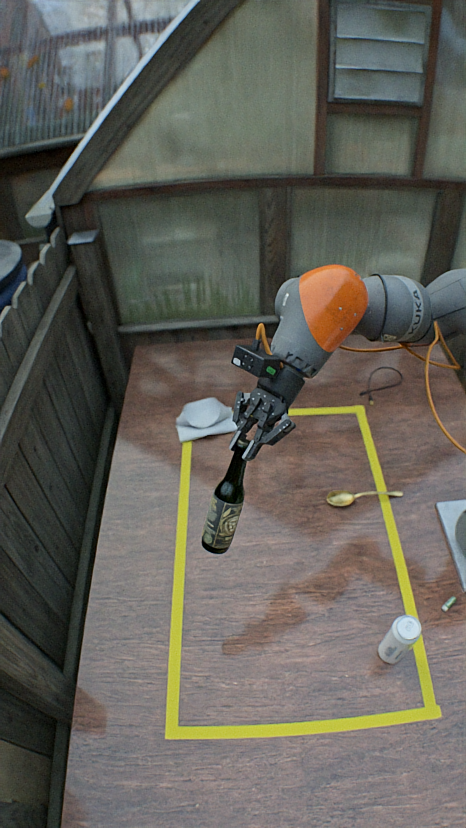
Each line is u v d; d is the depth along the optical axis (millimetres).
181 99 1404
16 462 1236
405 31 1216
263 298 1978
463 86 1349
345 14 1189
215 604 1148
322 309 758
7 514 1153
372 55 1282
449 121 1446
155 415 1650
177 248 1810
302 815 784
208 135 1499
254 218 1732
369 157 1560
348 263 1878
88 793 825
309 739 899
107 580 1206
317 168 1583
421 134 1479
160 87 1346
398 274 1914
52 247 1565
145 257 1830
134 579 1207
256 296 1982
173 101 1407
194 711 958
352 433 1540
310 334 771
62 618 1447
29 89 2408
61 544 1522
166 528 1319
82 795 821
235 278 1918
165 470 1471
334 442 1517
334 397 1669
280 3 1183
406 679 974
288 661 1032
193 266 1870
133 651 1065
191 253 1829
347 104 1413
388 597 1128
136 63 2408
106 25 2420
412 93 1366
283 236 1777
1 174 2601
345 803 793
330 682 988
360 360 1813
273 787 830
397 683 969
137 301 1974
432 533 1250
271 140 1518
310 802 802
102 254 1800
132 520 1342
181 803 813
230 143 1523
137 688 999
